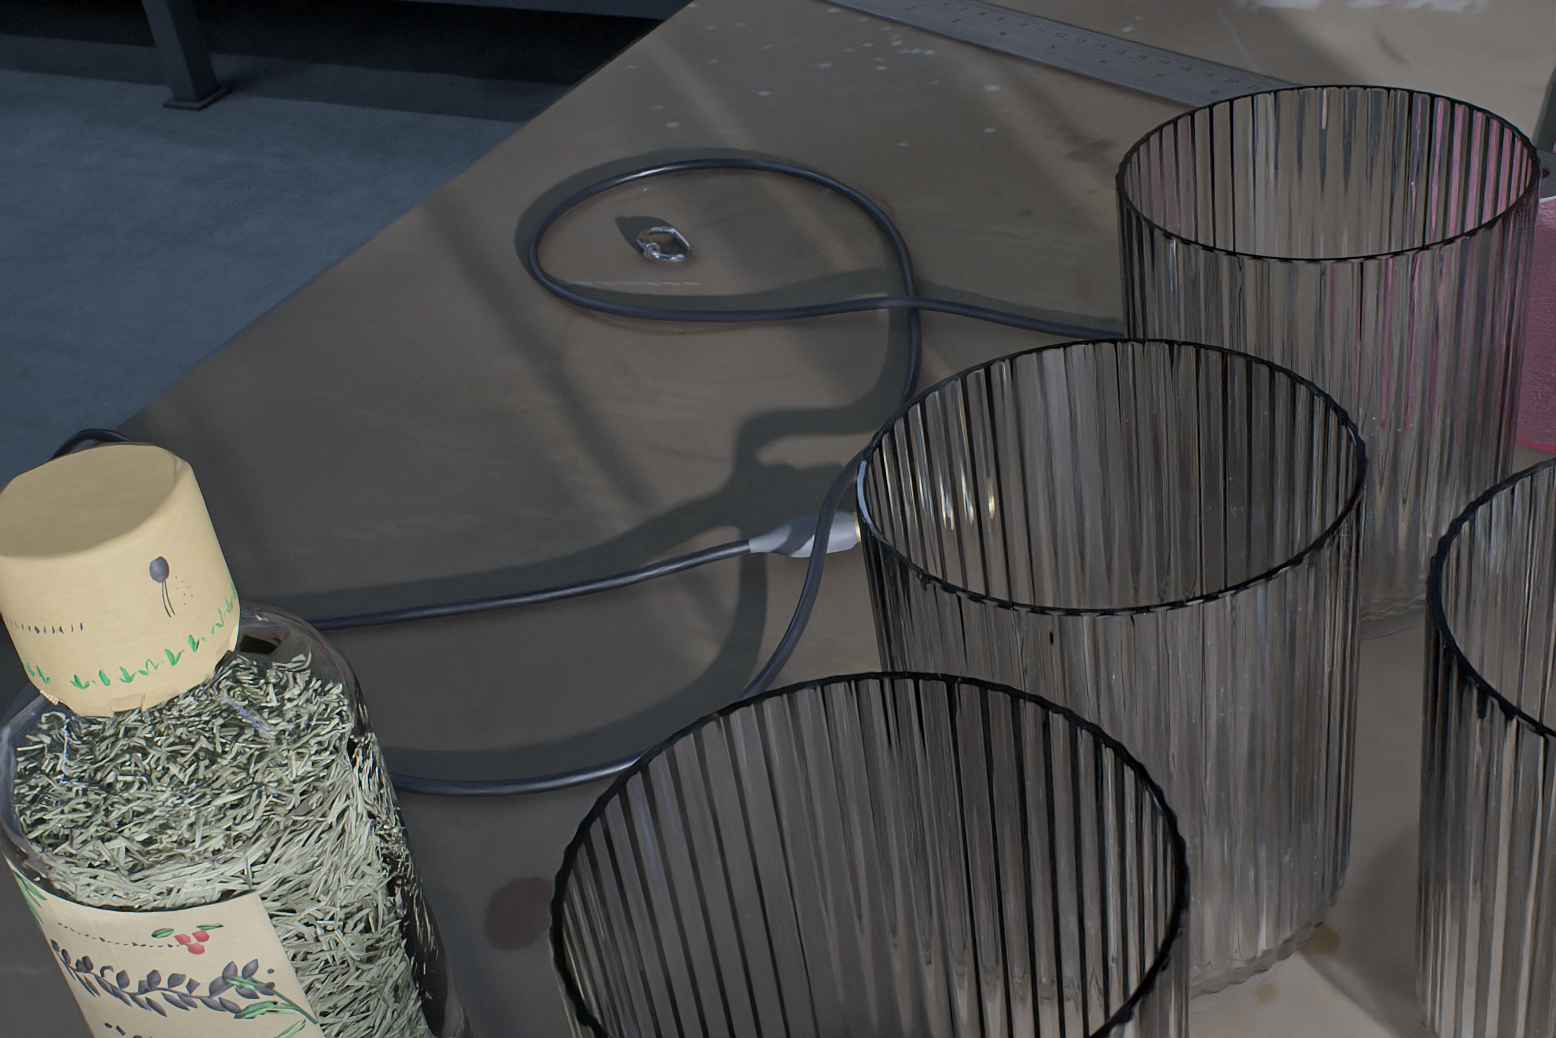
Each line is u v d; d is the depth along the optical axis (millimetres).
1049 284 602
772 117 729
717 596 496
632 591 503
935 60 753
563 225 679
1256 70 707
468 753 460
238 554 540
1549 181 603
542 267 656
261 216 2703
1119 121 688
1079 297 593
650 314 612
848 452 541
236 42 3277
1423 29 717
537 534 529
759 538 499
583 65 2995
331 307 652
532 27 3154
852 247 638
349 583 522
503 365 606
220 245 2645
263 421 597
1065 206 642
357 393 603
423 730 469
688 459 549
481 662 487
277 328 645
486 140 2813
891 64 755
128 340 2455
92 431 594
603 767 443
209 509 561
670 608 495
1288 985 374
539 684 477
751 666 472
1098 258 611
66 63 3303
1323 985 373
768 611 488
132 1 3520
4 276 2655
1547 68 678
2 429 2313
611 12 2598
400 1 3335
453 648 493
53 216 2795
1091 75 716
